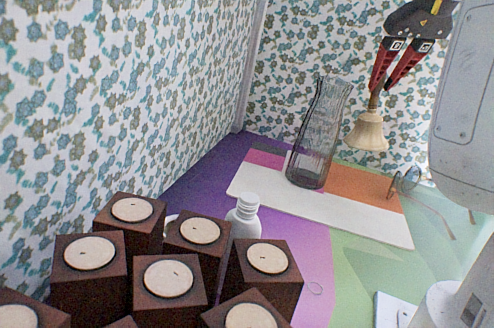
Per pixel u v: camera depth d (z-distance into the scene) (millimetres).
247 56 837
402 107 791
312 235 582
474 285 338
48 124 318
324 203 671
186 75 557
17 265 335
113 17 357
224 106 792
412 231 650
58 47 303
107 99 387
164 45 467
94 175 407
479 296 331
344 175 793
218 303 430
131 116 442
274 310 288
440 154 267
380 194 746
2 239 309
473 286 339
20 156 300
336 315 448
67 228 390
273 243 360
